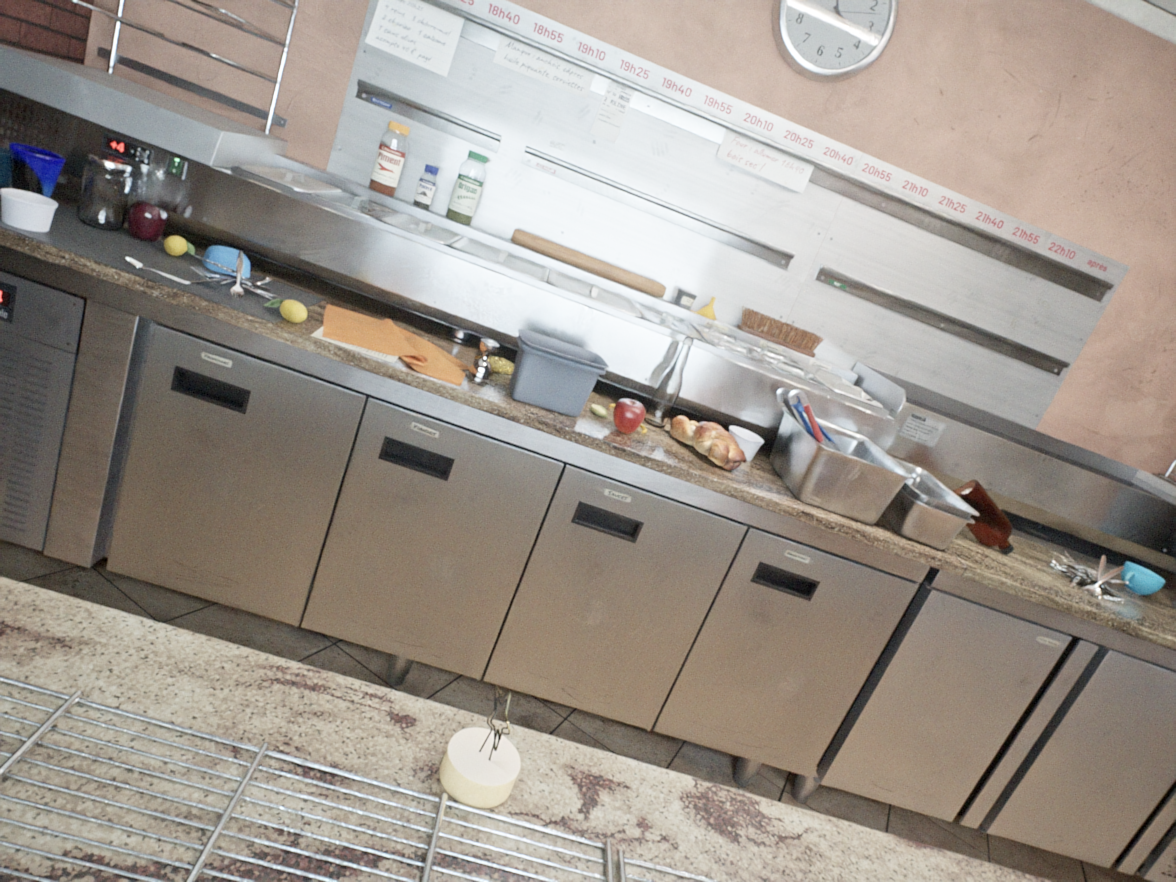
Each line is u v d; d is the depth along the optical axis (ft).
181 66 7.011
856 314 7.929
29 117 5.714
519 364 5.464
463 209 7.201
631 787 2.168
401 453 5.608
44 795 1.530
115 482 5.665
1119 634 6.196
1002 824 6.782
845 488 5.762
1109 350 8.139
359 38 6.982
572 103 7.205
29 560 6.340
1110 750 6.554
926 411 6.909
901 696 6.310
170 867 1.490
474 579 5.847
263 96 7.112
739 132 7.257
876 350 8.058
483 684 7.008
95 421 5.368
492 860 1.774
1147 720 6.464
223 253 5.779
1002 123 7.380
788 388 6.562
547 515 5.696
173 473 5.501
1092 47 7.189
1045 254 7.789
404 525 5.685
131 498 5.553
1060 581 6.494
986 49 7.167
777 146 7.297
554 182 7.426
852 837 2.318
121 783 1.606
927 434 6.979
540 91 7.163
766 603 5.991
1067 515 7.287
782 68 7.167
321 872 1.594
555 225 7.555
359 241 6.068
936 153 7.450
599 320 6.326
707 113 7.189
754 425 6.689
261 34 6.948
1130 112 7.383
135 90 6.301
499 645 6.040
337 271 6.137
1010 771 6.595
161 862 1.493
